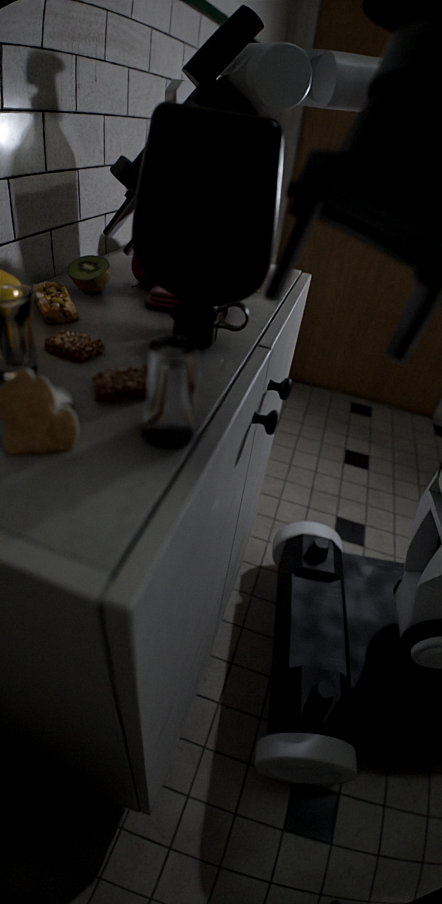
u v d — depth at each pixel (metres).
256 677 0.994
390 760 0.831
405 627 0.814
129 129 0.665
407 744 0.759
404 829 0.752
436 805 0.790
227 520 0.526
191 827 0.737
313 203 0.226
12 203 0.484
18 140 0.456
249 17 0.371
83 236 0.645
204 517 0.354
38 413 0.281
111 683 0.288
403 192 0.213
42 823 0.703
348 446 1.777
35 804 0.728
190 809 0.762
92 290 0.531
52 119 0.495
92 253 0.683
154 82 0.683
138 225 0.371
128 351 0.431
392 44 0.203
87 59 0.508
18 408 0.279
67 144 0.539
